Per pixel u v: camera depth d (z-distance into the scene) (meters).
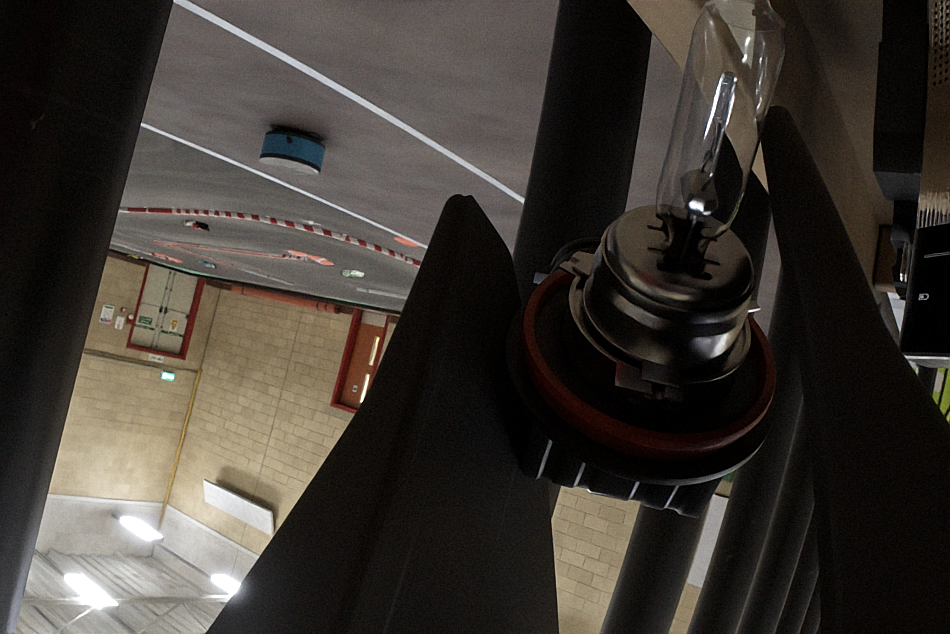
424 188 1.225
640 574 0.288
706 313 0.066
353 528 0.071
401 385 0.077
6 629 0.111
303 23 0.711
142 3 0.104
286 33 0.747
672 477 0.071
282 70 0.860
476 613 0.079
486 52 0.653
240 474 18.957
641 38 0.190
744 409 0.072
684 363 0.070
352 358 17.173
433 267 0.084
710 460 0.072
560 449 0.084
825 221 0.053
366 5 0.633
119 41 0.103
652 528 0.289
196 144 1.359
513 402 0.088
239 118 1.113
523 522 0.087
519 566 0.086
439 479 0.076
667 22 0.139
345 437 0.079
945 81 0.132
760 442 0.072
